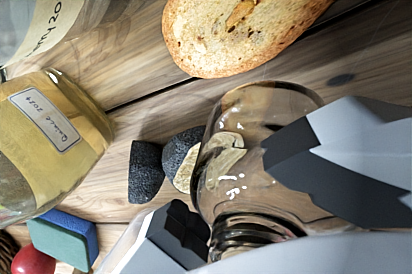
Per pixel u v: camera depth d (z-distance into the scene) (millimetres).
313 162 52
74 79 227
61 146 173
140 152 194
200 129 167
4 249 489
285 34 138
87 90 226
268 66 151
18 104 173
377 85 142
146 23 174
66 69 227
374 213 54
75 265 337
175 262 85
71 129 185
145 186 194
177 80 182
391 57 138
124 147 236
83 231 309
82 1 95
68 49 216
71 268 416
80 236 303
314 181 54
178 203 91
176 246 82
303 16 134
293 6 133
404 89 141
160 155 197
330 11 136
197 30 154
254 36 142
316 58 143
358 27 136
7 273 460
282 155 56
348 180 52
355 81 143
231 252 64
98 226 320
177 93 186
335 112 54
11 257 460
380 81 141
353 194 53
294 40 141
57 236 324
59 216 336
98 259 359
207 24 150
